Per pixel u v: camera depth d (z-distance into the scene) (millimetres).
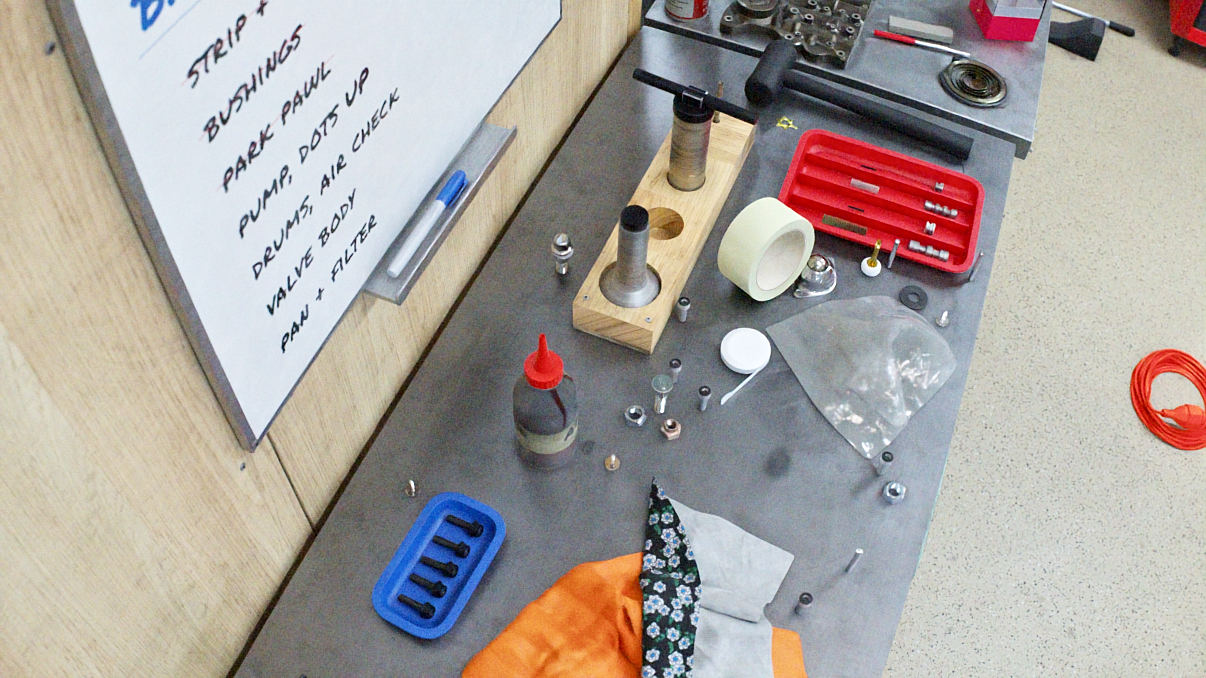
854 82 1439
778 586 991
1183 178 2636
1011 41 1512
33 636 626
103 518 678
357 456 1085
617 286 1138
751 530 1029
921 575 1951
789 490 1055
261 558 940
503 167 1209
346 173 836
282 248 780
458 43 947
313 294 852
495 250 1234
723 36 1482
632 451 1080
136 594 745
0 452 553
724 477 1064
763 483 1060
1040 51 1502
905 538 1023
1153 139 2726
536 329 1168
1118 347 2283
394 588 979
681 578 973
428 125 950
